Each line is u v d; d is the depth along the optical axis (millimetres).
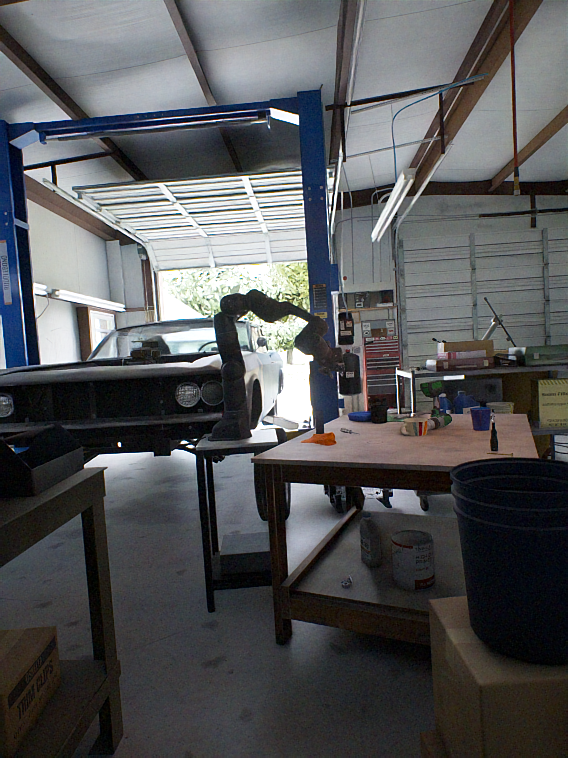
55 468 1333
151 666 1910
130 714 1656
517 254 8241
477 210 8260
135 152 5865
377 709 1610
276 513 1964
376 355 8139
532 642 838
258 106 4535
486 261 8271
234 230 7823
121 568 2843
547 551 811
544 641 831
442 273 8328
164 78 4472
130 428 3152
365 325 8457
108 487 4739
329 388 4601
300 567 2124
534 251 8216
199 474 2245
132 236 7718
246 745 1494
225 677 1818
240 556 2340
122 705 1702
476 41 4549
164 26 3819
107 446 3736
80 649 2054
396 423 2546
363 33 4257
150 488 4605
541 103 5717
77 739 1276
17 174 4903
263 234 8026
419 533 2027
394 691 1689
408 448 1903
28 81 4260
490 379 3719
